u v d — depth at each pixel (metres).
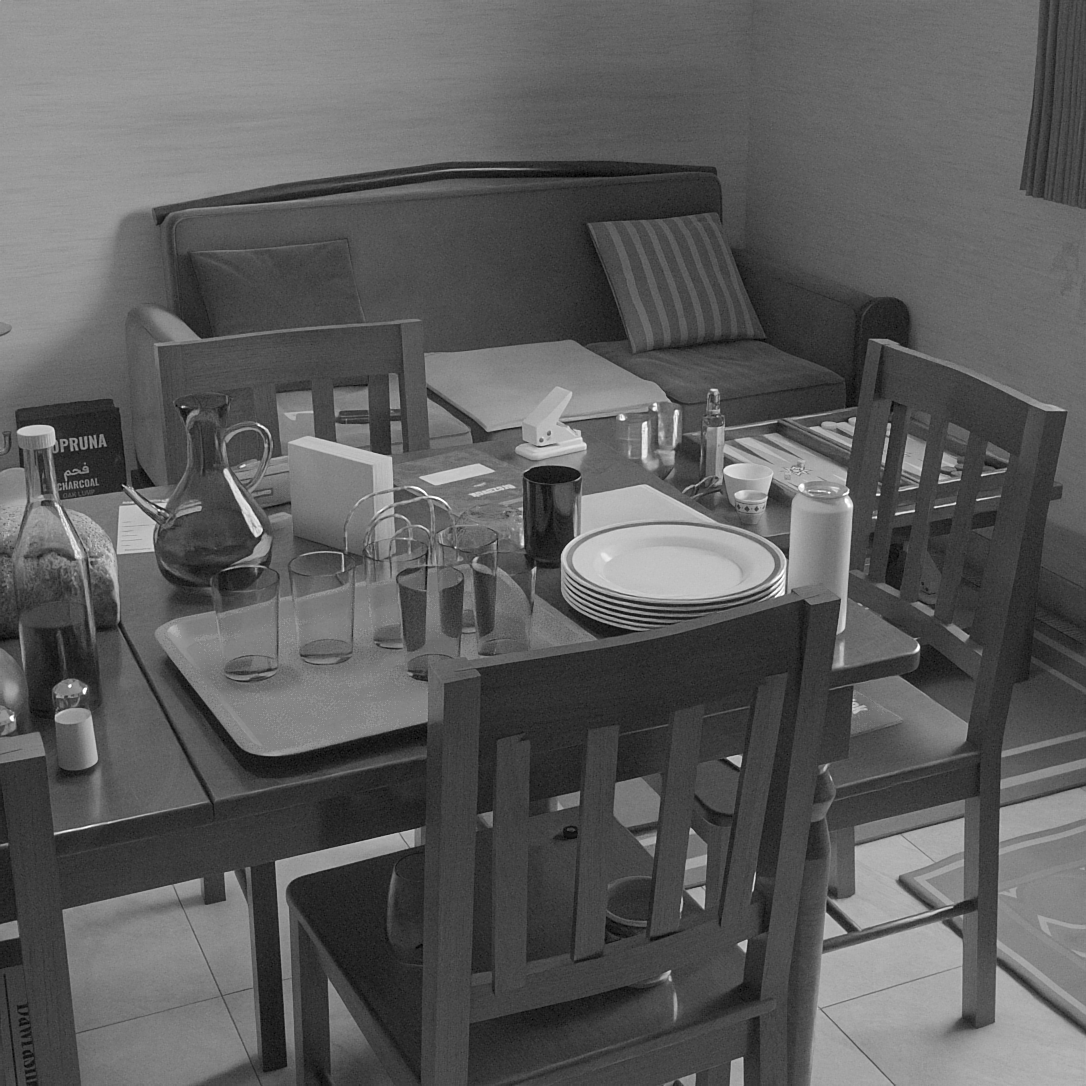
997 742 2.290
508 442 2.552
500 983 1.594
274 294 4.014
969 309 4.007
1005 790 3.097
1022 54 3.711
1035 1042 2.429
